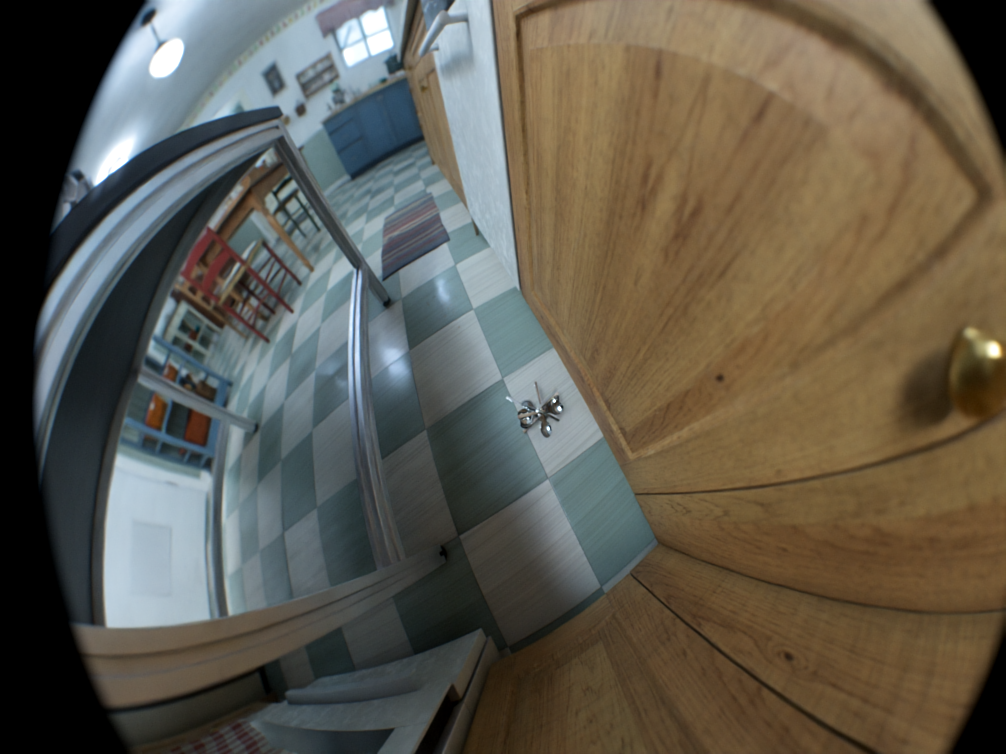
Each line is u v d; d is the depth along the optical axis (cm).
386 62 112.1
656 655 16.5
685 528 27.5
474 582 45.9
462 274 83.8
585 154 17.3
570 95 13.9
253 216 123.3
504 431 60.0
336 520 49.5
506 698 20.9
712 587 19.1
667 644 16.9
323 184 185.7
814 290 5.8
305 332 81.4
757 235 7.9
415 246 95.0
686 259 13.8
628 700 13.3
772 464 11.4
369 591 21.8
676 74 6.3
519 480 55.3
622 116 11.4
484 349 69.6
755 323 10.3
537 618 42.6
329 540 46.9
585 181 19.5
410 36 36.7
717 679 9.2
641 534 48.8
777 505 11.3
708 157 8.2
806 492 8.5
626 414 34.6
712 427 17.5
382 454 57.8
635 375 28.0
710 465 19.1
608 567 46.5
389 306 80.4
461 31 17.0
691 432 21.0
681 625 17.9
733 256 10.0
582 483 54.5
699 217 11.0
